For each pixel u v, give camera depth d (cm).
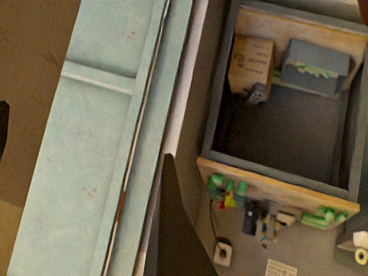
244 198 210.0
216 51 207.3
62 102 159.4
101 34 163.8
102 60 161.3
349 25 184.0
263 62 206.4
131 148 150.2
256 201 213.3
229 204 198.7
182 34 160.6
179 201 11.5
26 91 55.2
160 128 153.5
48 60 59.3
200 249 9.9
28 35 53.5
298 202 185.0
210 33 182.6
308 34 193.8
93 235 147.0
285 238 224.3
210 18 176.7
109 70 160.0
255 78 205.3
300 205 189.2
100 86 159.0
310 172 230.0
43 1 55.5
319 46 199.3
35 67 56.4
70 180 152.4
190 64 161.2
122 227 147.5
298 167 231.6
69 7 62.4
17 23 50.8
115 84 154.8
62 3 60.3
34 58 55.8
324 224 196.1
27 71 54.7
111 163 151.9
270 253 223.8
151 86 157.7
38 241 148.8
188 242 10.0
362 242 162.7
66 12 61.8
